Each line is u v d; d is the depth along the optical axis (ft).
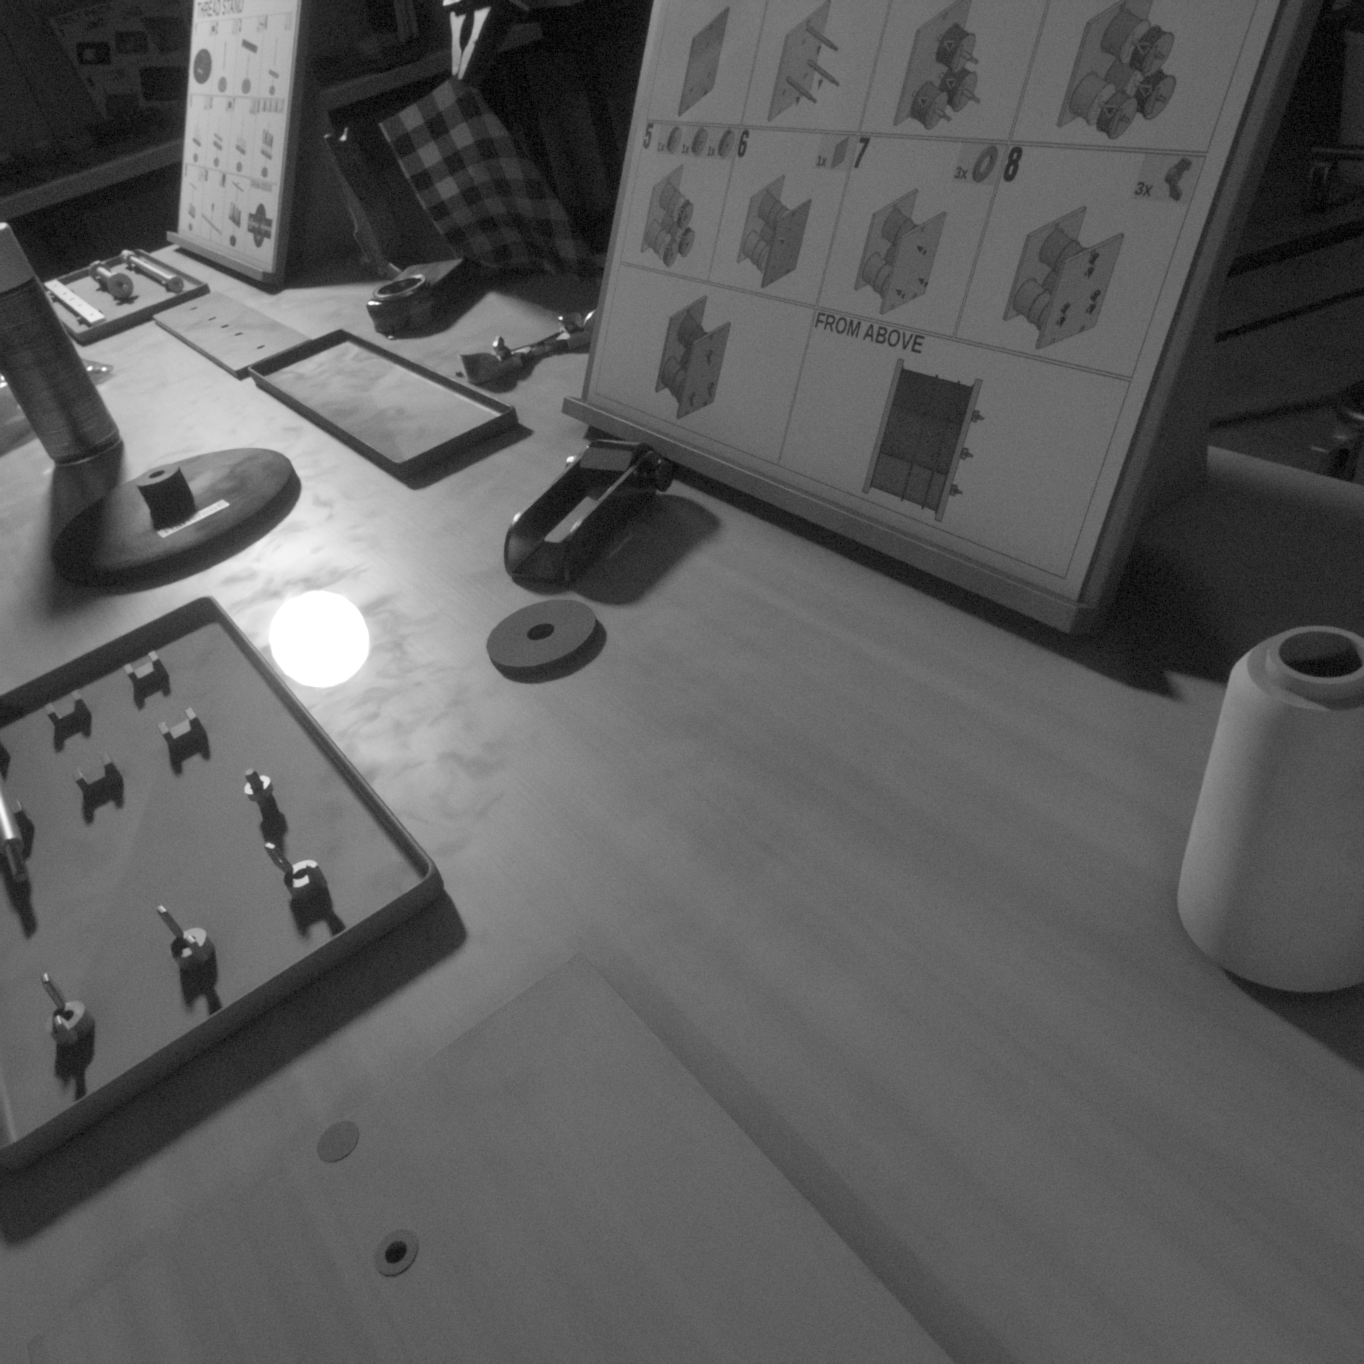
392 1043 1.355
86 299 4.862
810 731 1.640
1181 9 1.508
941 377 1.837
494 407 2.840
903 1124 1.136
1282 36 1.410
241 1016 1.408
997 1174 1.076
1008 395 1.738
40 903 1.686
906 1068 1.184
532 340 3.247
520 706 1.843
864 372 1.968
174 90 9.846
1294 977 1.131
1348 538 1.726
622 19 10.095
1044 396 1.688
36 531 2.903
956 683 1.655
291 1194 1.177
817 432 2.062
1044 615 1.647
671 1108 1.161
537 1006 1.301
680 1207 1.076
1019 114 1.709
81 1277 1.198
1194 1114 1.081
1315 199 10.020
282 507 2.678
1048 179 1.673
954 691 1.642
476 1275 1.066
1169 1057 1.132
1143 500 1.597
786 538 2.081
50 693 2.186
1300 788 1.023
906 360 1.894
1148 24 1.545
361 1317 1.058
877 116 1.930
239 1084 1.355
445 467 2.668
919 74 1.857
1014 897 1.328
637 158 2.473
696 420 2.336
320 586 2.326
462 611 2.123
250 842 1.693
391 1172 1.172
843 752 1.590
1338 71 13.361
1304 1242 0.974
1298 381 7.848
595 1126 1.163
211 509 2.646
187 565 2.535
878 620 1.819
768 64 2.139
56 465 3.268
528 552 2.212
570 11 9.859
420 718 1.877
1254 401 7.761
